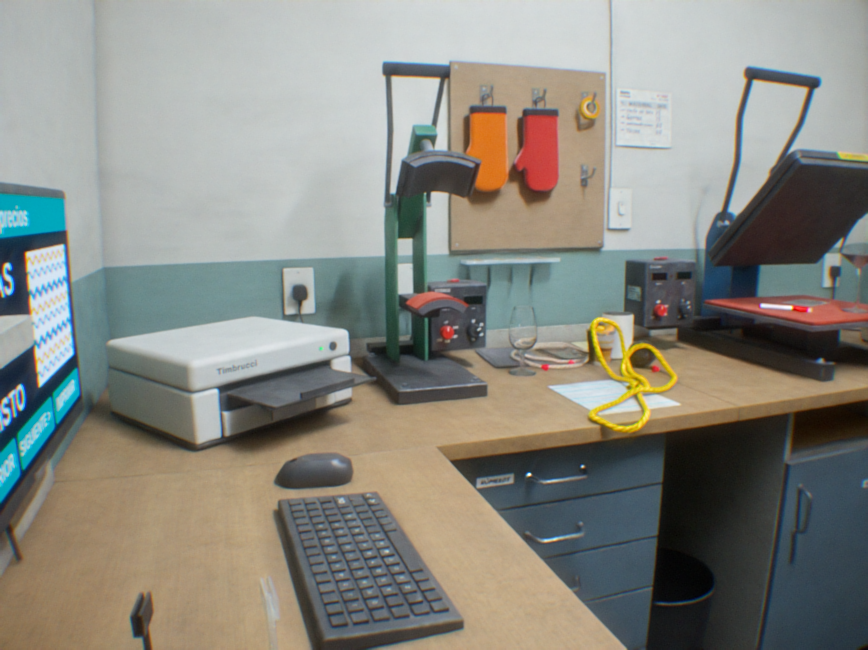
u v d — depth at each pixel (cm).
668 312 172.3
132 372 115.7
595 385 144.1
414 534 78.7
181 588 66.2
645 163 191.2
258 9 154.4
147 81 149.8
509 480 118.6
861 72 211.3
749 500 151.1
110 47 146.1
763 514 146.7
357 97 164.7
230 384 114.5
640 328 197.5
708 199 199.6
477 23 170.4
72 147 122.3
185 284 159.9
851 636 157.7
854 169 144.6
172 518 82.1
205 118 155.1
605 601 129.8
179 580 67.7
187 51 151.3
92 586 65.6
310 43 159.3
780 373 151.5
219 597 64.8
